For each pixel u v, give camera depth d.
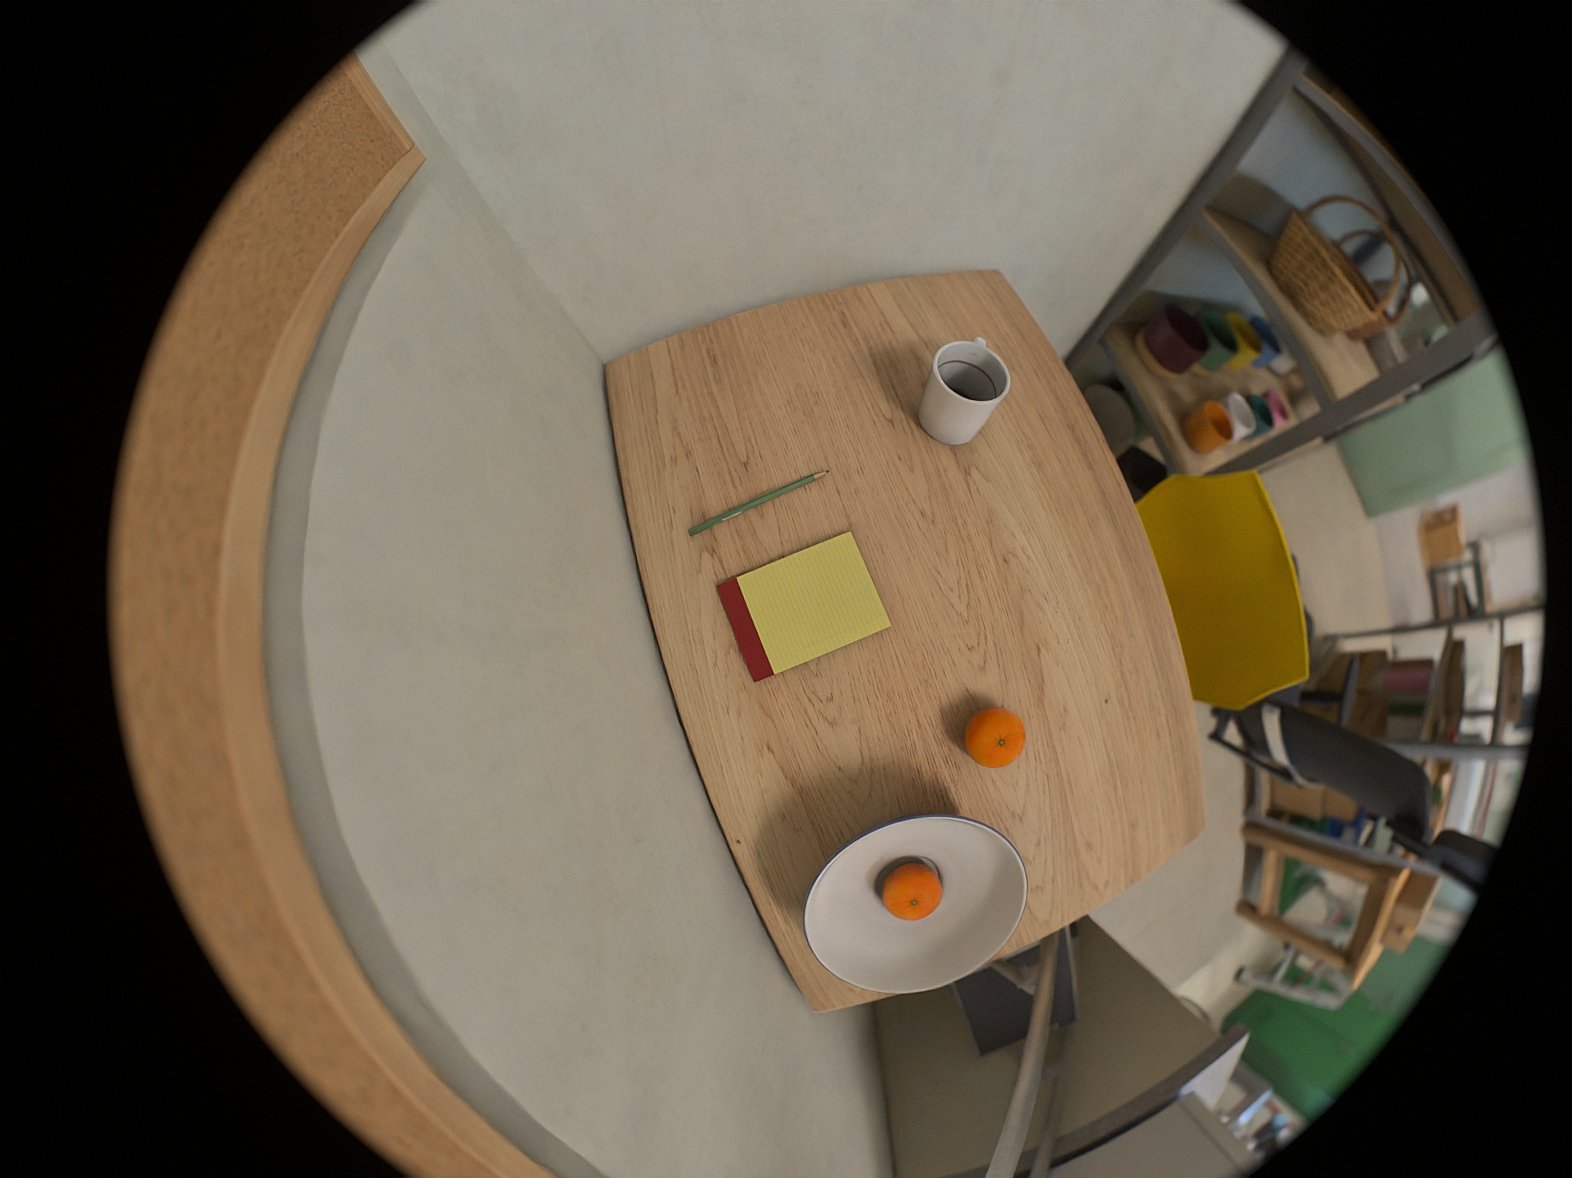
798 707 0.417
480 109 0.101
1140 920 1.010
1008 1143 0.120
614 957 0.170
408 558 0.140
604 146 0.207
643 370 0.470
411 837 0.094
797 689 0.419
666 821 0.318
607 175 0.241
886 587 0.432
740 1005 0.259
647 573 0.435
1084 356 0.808
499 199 0.203
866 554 0.437
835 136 0.272
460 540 0.183
